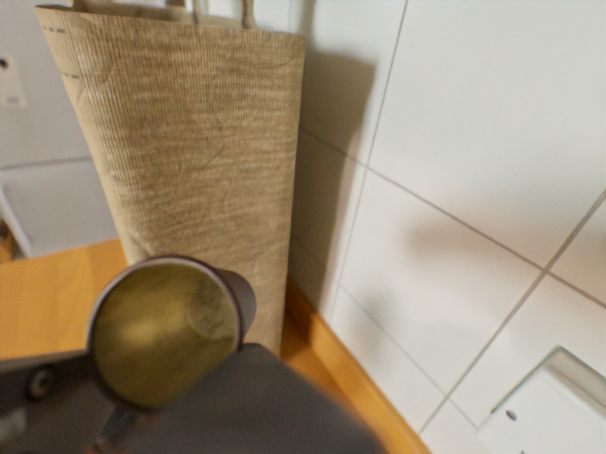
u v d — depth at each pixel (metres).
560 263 0.164
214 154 0.195
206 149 0.191
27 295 0.453
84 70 0.137
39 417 0.068
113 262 0.528
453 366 0.242
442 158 0.206
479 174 0.188
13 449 0.061
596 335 0.158
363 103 0.253
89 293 0.469
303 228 0.391
